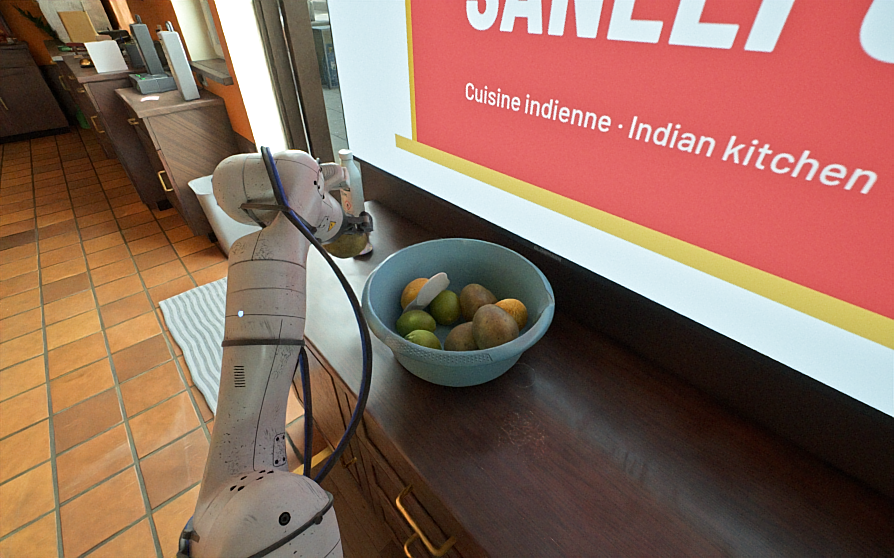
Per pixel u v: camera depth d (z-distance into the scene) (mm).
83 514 1138
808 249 415
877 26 323
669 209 507
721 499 499
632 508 492
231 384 333
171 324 1766
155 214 2660
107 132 2318
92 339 1711
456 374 580
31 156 3636
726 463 537
